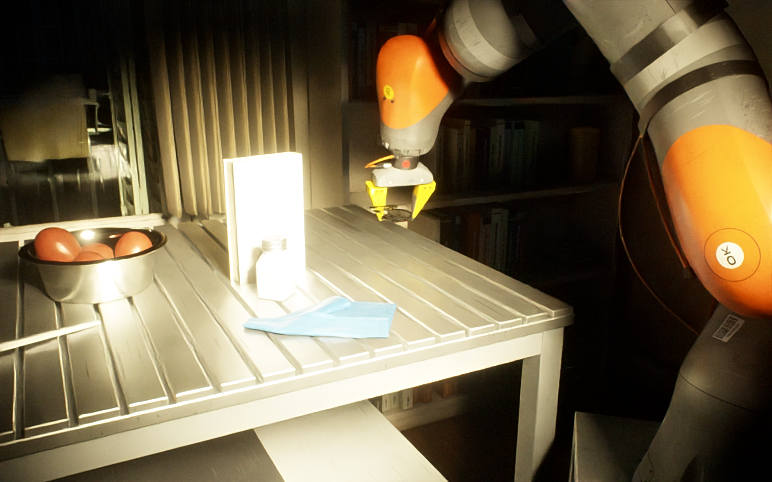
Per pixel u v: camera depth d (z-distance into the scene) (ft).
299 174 3.652
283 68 5.273
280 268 3.270
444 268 3.854
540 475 3.542
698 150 2.253
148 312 3.167
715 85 2.286
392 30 5.650
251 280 3.575
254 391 2.559
